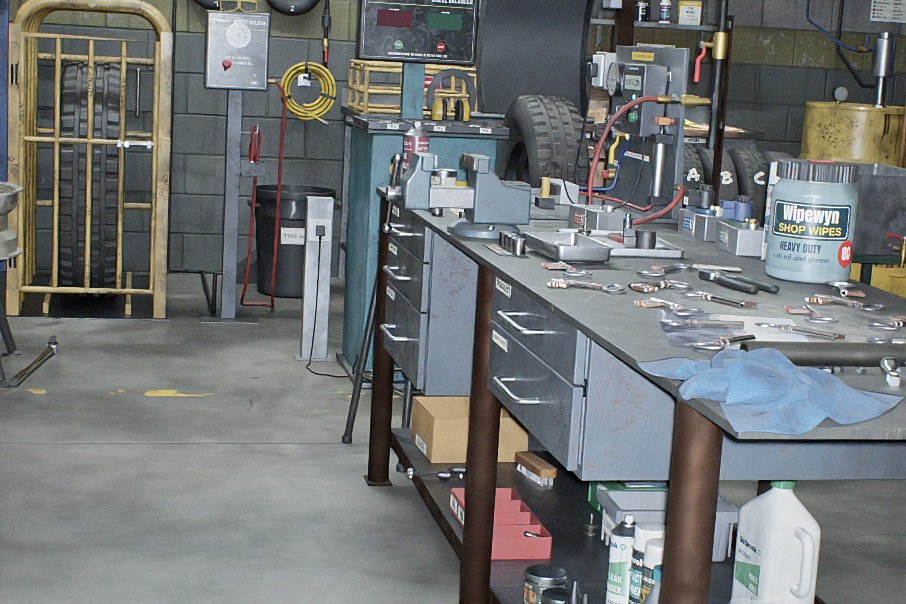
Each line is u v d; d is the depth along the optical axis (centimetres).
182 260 770.5
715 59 353.1
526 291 259.0
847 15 818.8
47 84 742.2
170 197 760.7
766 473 245.4
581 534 343.9
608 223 334.5
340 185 779.7
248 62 631.8
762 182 558.6
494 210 324.2
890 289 718.3
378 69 706.5
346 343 576.7
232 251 649.2
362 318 538.7
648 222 367.7
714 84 353.9
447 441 395.1
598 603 301.4
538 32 607.6
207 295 696.6
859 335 230.1
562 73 611.7
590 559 327.3
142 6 632.3
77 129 635.8
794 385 176.9
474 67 725.5
